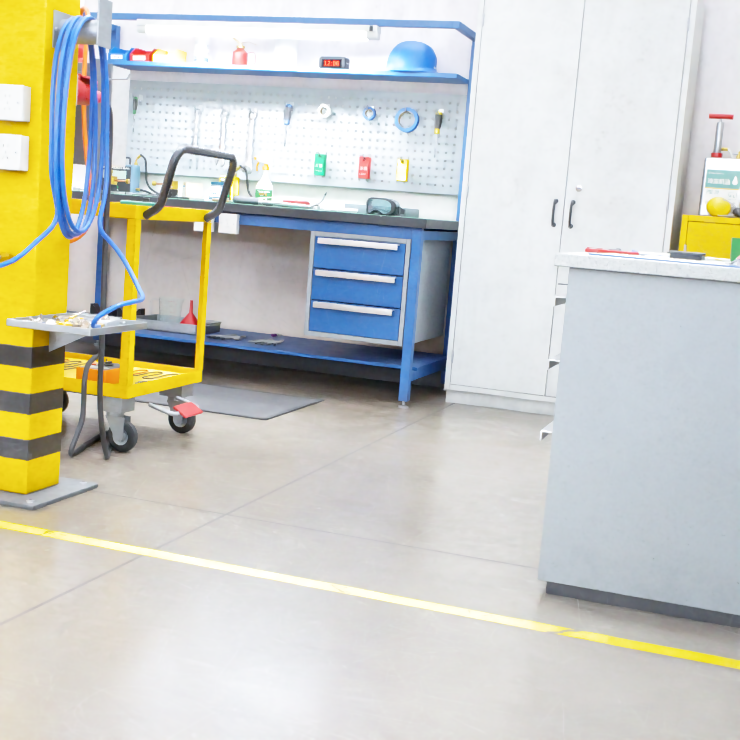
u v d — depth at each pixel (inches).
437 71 214.87
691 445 95.79
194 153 140.29
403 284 191.61
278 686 77.21
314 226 195.62
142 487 127.03
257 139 226.38
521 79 193.41
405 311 192.24
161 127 232.91
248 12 225.92
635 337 96.39
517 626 92.45
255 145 226.65
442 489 137.50
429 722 73.56
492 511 128.90
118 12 235.12
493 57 194.56
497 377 199.91
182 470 136.51
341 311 195.67
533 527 123.44
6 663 77.39
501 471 150.20
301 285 228.07
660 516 97.21
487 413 195.25
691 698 80.80
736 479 94.89
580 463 98.97
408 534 116.79
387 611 93.56
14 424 117.72
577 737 73.11
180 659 80.42
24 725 68.69
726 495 95.28
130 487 126.61
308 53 222.74
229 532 112.38
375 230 192.17
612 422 97.73
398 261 191.49
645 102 187.29
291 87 222.99
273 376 217.95
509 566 108.62
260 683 77.46
